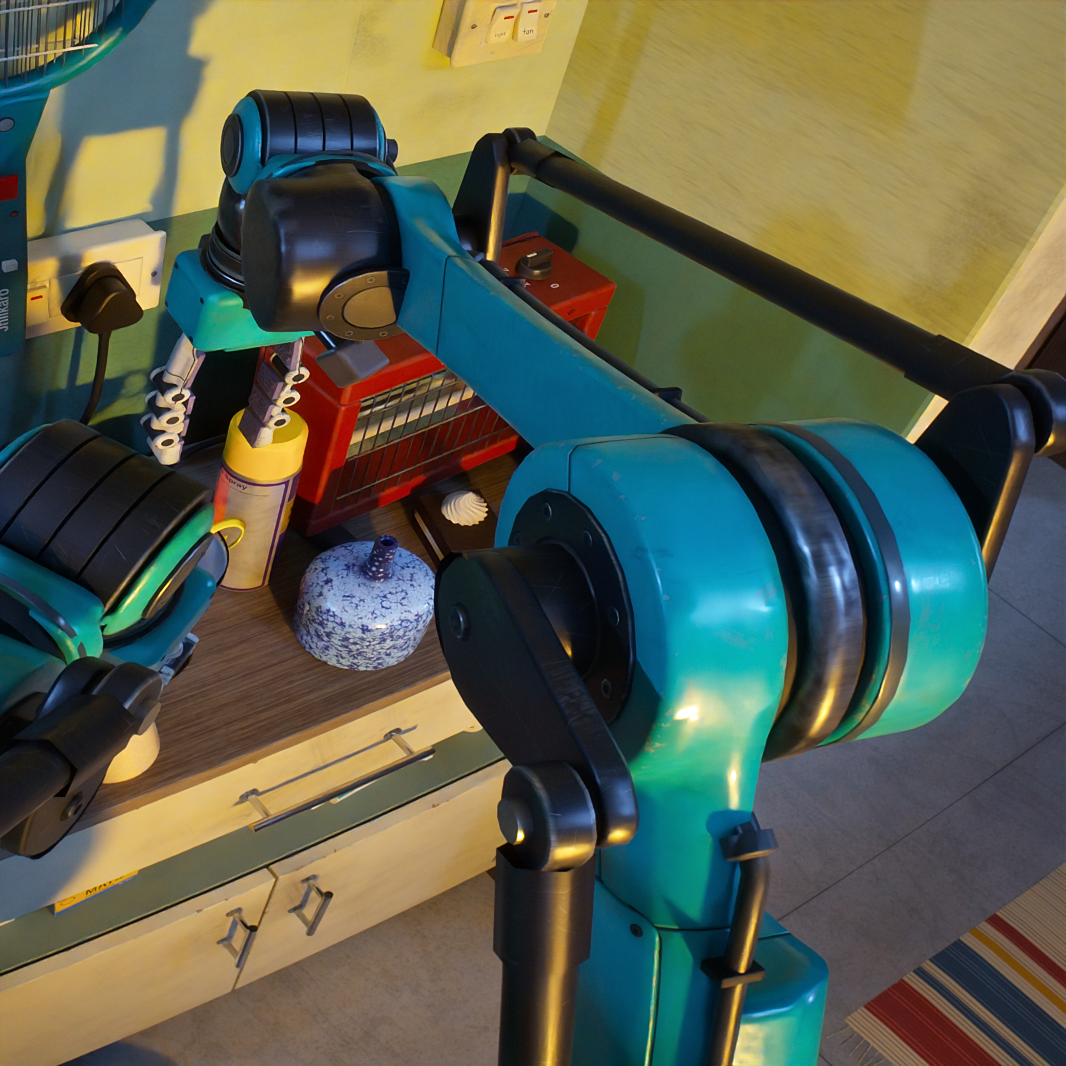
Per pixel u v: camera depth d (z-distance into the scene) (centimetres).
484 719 31.5
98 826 92.8
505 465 126.2
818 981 32.6
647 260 117.2
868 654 30.5
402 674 104.5
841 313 39.7
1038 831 181.9
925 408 98.2
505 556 31.9
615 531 31.0
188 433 125.5
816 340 104.8
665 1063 31.8
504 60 113.3
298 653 105.2
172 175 102.4
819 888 172.1
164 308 112.0
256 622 107.4
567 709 27.5
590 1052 34.1
